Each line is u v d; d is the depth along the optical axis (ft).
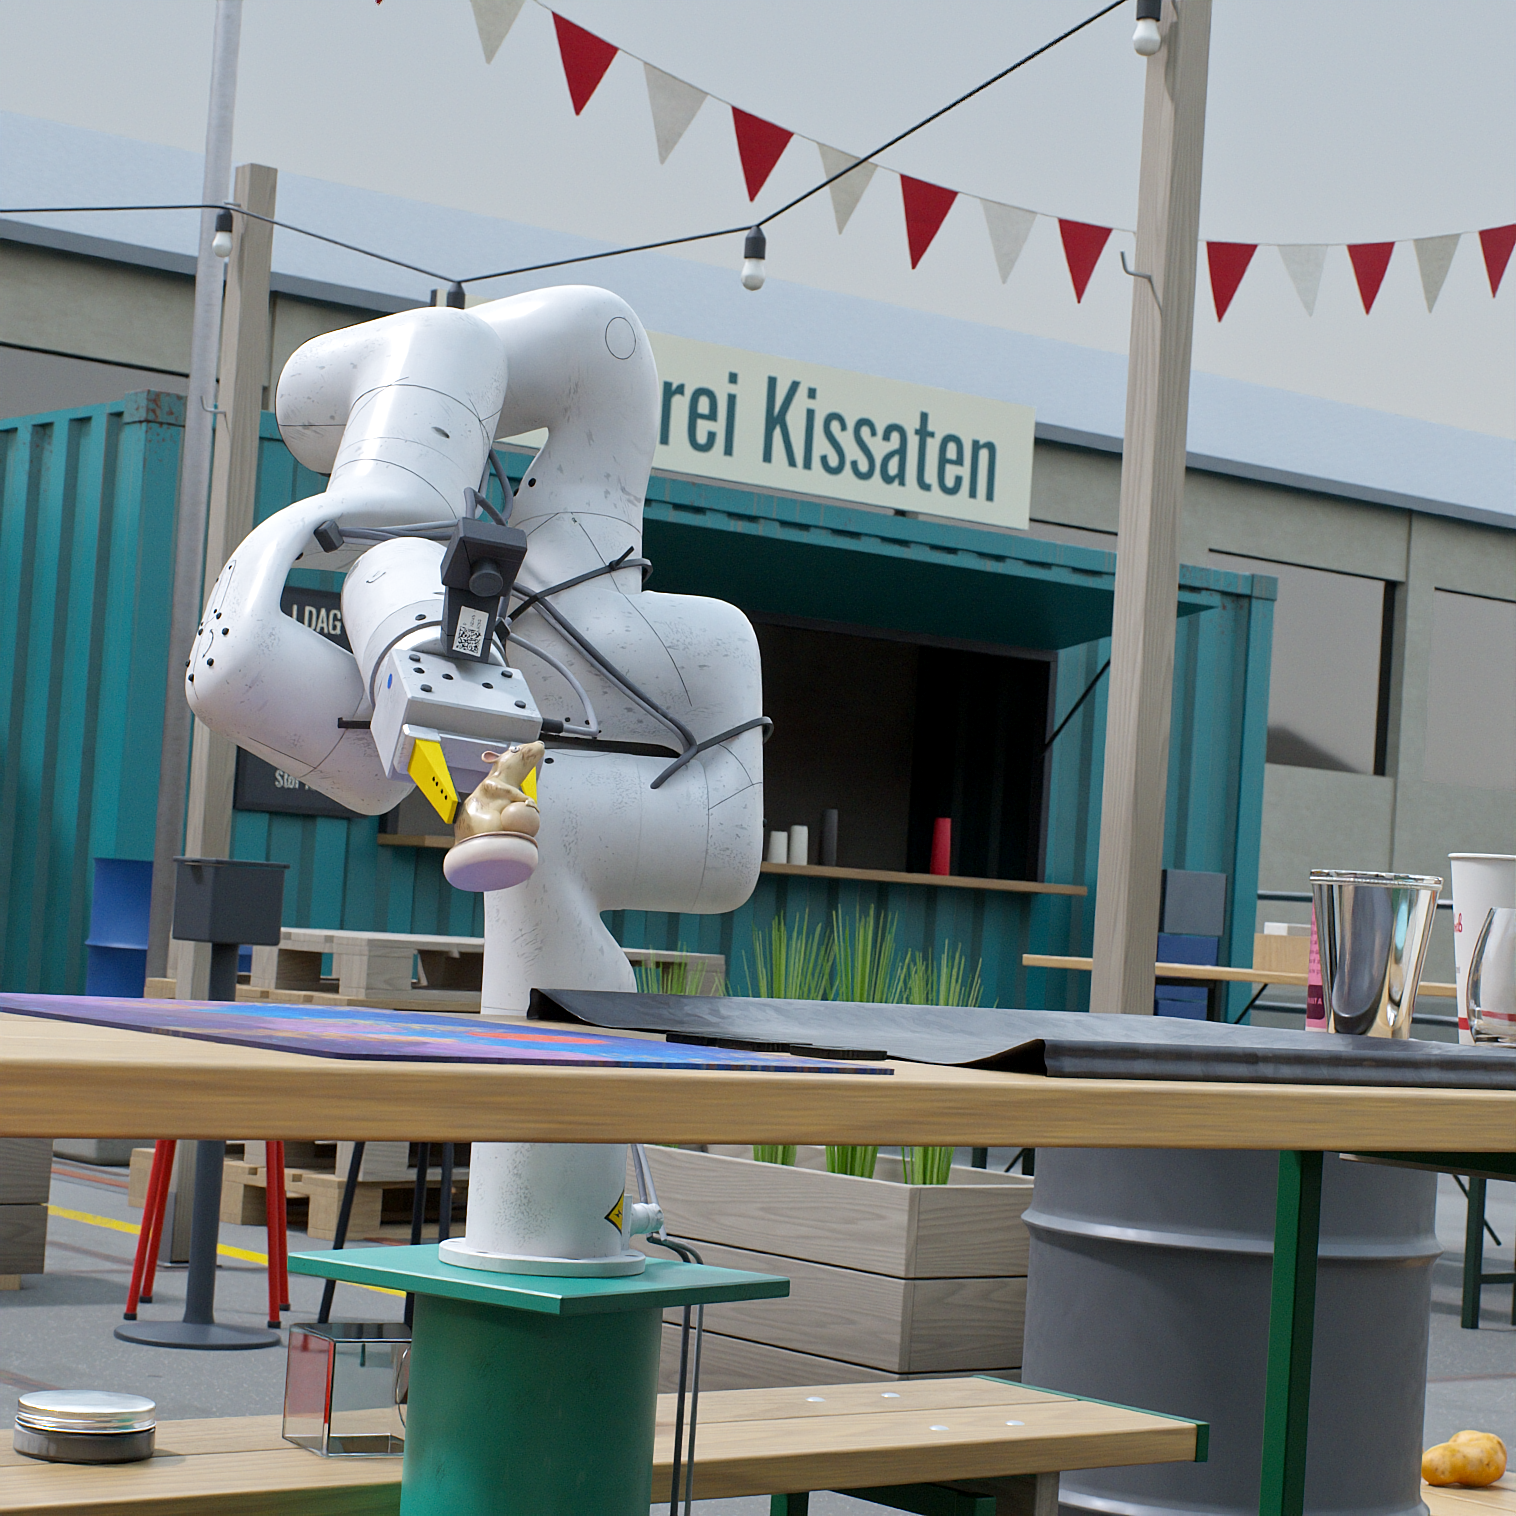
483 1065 4.280
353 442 6.396
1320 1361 11.984
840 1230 16.852
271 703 5.963
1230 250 41.431
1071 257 39.952
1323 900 6.871
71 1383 18.068
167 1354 19.398
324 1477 6.862
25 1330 20.018
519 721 5.583
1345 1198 12.034
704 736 6.837
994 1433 8.051
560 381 6.819
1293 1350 7.384
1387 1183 12.135
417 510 6.283
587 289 6.859
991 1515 8.012
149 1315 21.064
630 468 6.932
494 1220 6.632
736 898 6.781
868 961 18.059
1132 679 16.886
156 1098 3.902
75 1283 22.451
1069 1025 6.747
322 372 6.601
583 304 6.823
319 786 6.104
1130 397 17.056
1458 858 7.429
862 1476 7.699
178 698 33.081
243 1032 4.580
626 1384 6.585
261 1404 17.767
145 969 35.256
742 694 6.809
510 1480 6.489
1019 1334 16.944
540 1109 4.244
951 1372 16.683
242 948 35.688
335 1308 22.016
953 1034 6.457
